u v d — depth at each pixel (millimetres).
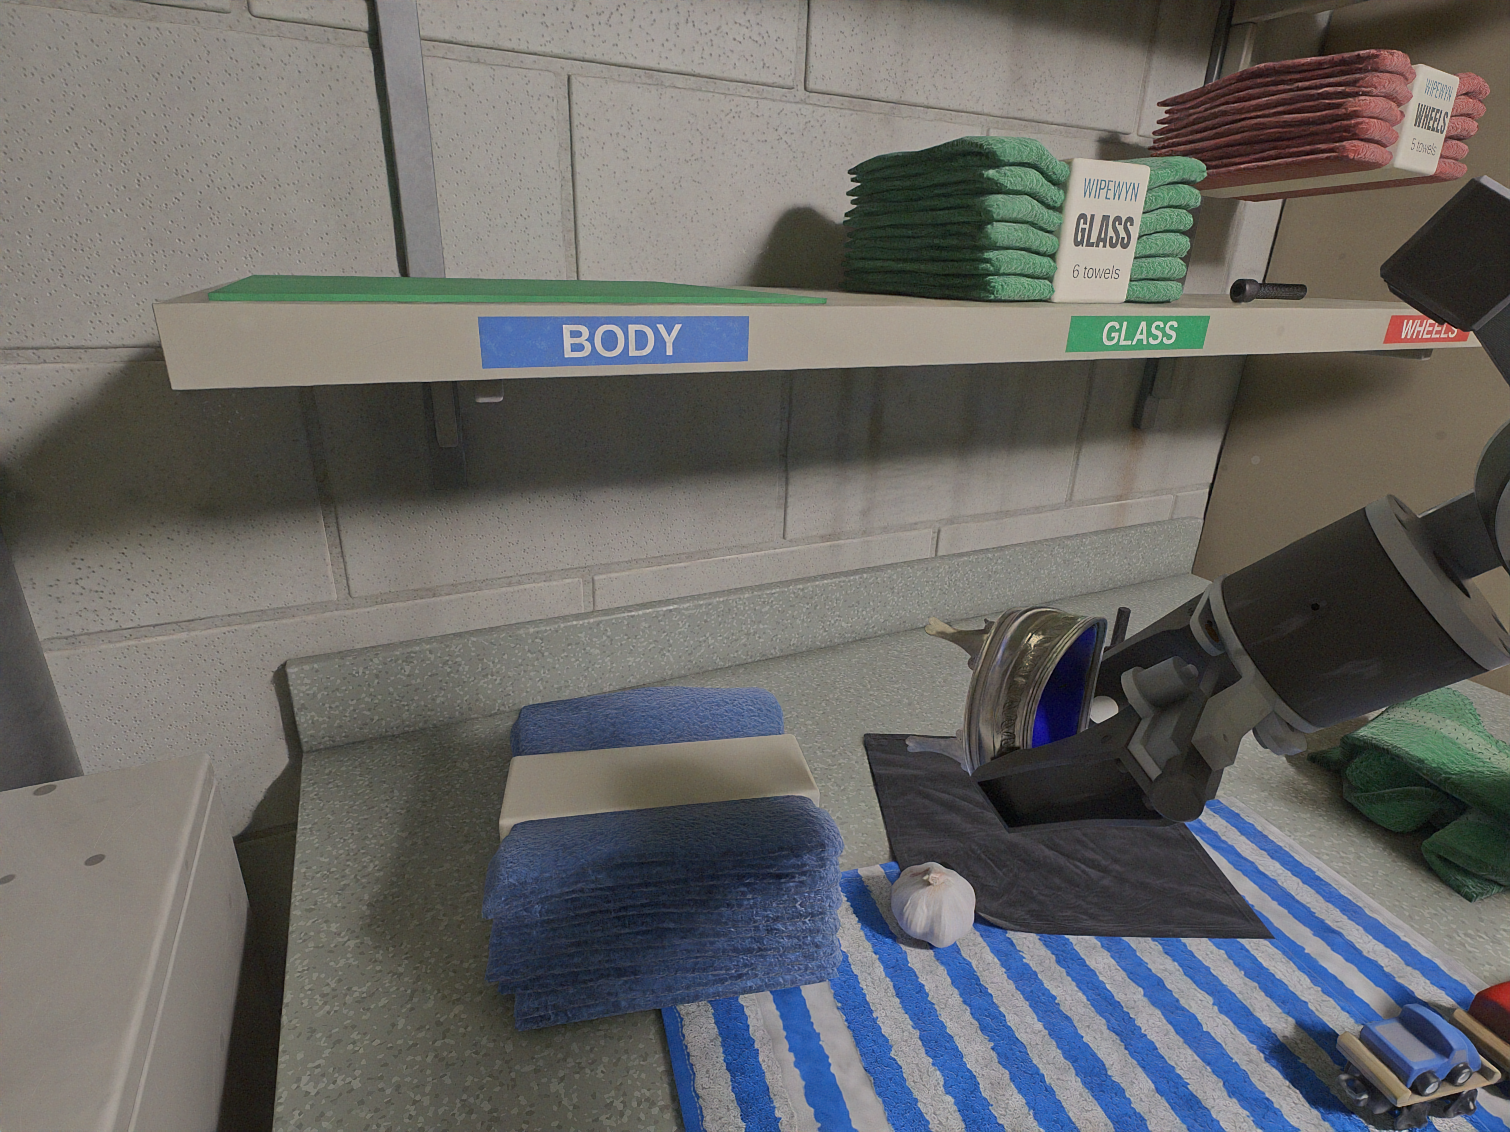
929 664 826
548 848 404
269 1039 562
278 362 312
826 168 696
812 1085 394
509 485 671
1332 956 479
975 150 496
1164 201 541
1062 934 487
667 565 766
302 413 587
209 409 560
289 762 670
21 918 384
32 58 463
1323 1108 391
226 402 563
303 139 531
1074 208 510
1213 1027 431
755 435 757
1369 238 882
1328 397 941
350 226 559
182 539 580
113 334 523
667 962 423
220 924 482
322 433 597
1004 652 308
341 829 566
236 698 634
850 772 647
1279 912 511
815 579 826
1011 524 948
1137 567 1044
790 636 828
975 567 912
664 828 416
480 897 510
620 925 410
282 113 522
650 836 409
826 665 818
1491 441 233
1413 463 873
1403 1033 384
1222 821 594
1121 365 938
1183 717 233
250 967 539
